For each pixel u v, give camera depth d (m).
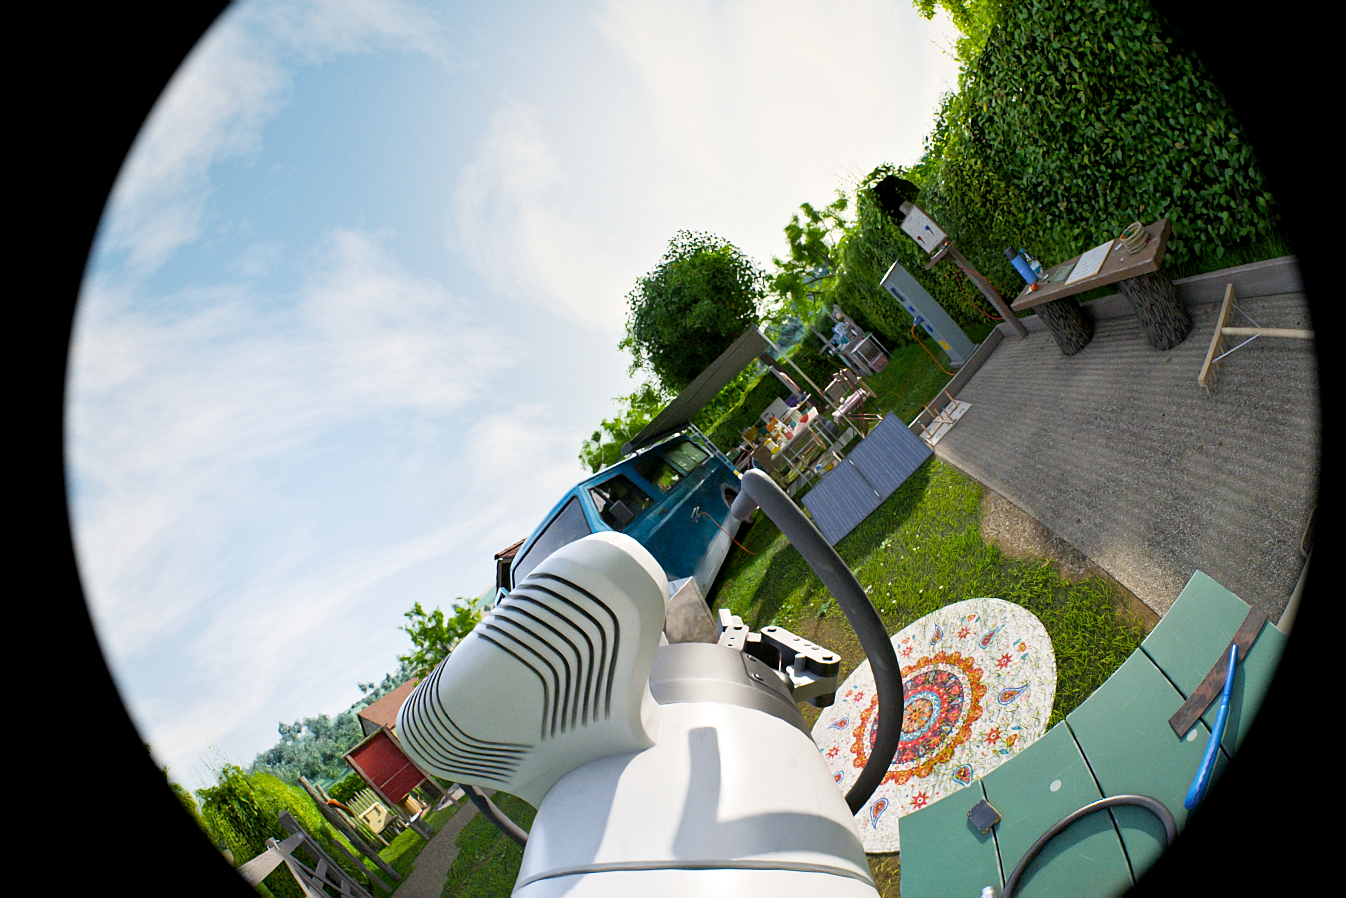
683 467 5.857
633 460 5.020
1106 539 0.703
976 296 3.314
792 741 0.069
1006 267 2.250
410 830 2.687
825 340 10.740
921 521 1.979
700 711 0.075
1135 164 0.610
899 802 0.643
